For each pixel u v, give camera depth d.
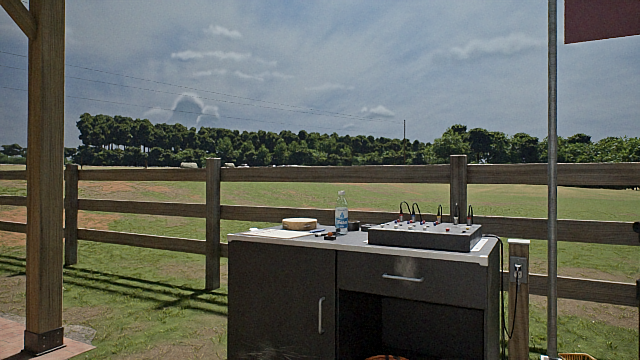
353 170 3.272
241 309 1.991
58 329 2.476
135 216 9.400
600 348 2.533
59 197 2.483
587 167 2.539
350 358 1.885
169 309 3.245
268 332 1.916
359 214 3.245
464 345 2.068
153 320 2.992
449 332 2.103
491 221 2.794
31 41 2.436
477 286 1.490
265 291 1.926
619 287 2.459
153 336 2.689
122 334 2.721
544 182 2.648
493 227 2.787
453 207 2.814
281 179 3.591
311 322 1.810
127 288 3.857
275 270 1.900
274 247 1.904
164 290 3.740
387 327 2.257
